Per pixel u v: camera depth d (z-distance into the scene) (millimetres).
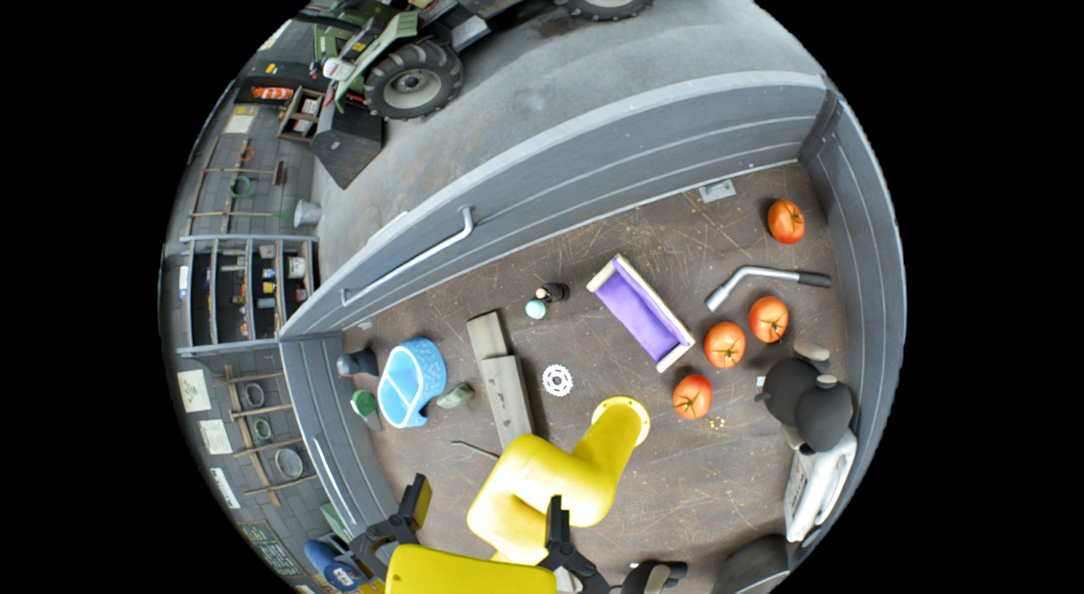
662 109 255
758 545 361
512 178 367
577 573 132
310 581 977
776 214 380
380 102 1266
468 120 1454
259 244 1987
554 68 1195
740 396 481
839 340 352
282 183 2253
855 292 282
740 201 465
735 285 486
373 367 989
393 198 1763
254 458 1377
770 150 351
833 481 198
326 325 943
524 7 1239
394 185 1760
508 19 1301
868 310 230
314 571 1165
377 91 1163
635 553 578
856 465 161
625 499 599
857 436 213
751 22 550
